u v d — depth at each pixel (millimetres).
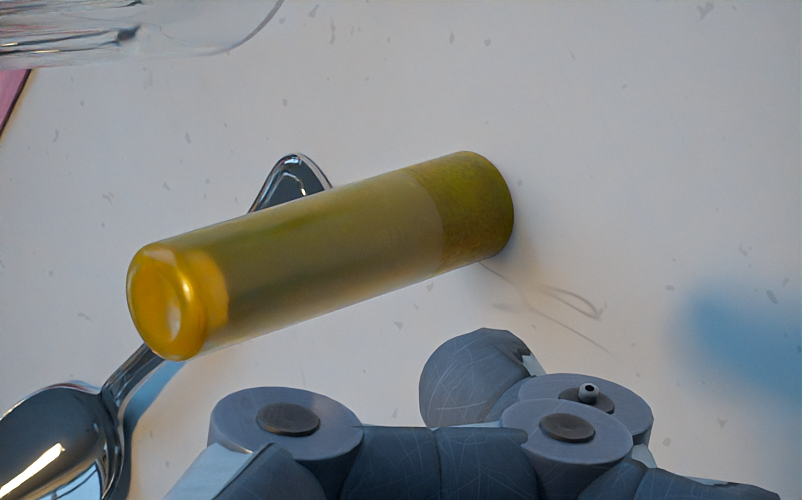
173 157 420
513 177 355
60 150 447
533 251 355
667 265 335
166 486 448
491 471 242
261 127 399
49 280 462
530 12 343
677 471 344
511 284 361
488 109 355
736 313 327
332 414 243
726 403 333
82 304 455
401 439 241
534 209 353
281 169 395
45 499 465
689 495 242
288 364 409
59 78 442
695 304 333
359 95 377
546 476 244
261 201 401
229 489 223
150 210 430
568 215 348
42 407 464
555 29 340
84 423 461
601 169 340
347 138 382
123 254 440
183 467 442
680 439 342
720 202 325
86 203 445
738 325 328
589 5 334
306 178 390
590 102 339
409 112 369
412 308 380
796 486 327
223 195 412
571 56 339
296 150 393
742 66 316
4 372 484
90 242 447
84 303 454
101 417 457
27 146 456
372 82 374
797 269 317
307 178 390
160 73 417
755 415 330
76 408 461
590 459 244
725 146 321
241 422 238
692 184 328
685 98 325
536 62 345
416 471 240
